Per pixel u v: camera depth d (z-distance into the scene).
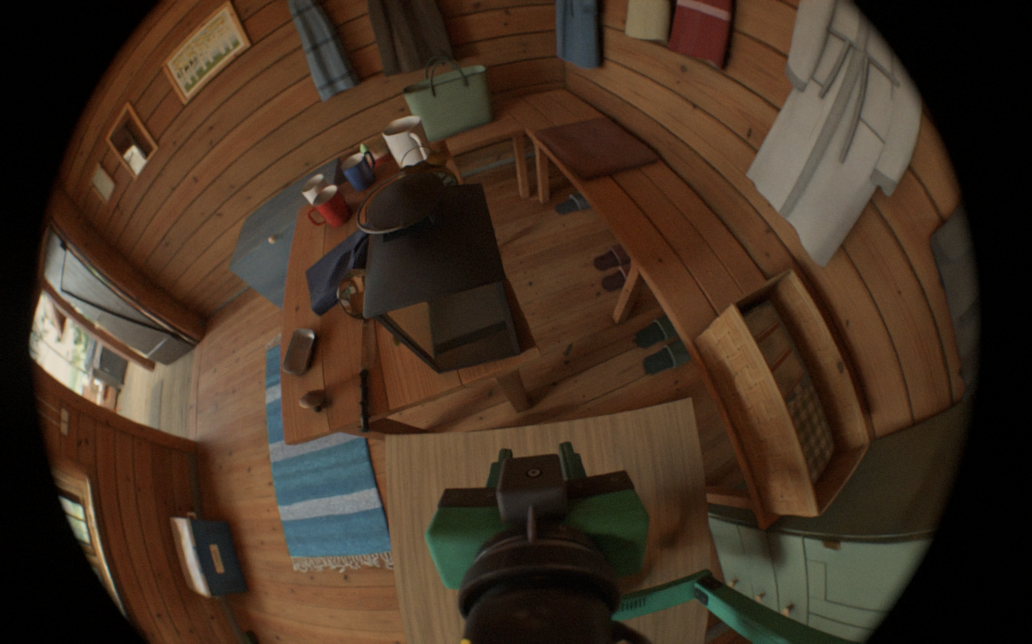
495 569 0.085
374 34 0.731
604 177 0.923
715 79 0.503
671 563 0.350
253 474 1.071
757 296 0.539
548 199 1.491
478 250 0.266
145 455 0.676
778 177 0.423
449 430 1.084
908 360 0.187
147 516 0.471
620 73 0.873
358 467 1.049
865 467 0.256
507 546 0.101
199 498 0.992
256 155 0.991
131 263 0.800
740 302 0.501
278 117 0.899
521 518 0.121
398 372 0.489
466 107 1.065
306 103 0.921
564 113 1.163
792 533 0.328
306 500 0.998
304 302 0.596
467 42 0.964
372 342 0.522
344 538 0.918
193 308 1.475
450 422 1.096
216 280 1.441
